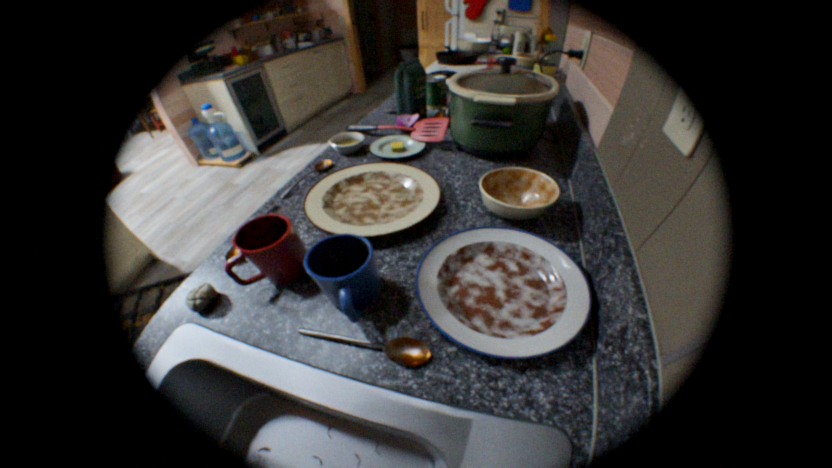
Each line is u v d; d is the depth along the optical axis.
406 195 0.538
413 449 0.378
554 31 1.120
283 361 0.314
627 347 0.244
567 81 0.808
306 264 0.312
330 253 0.363
